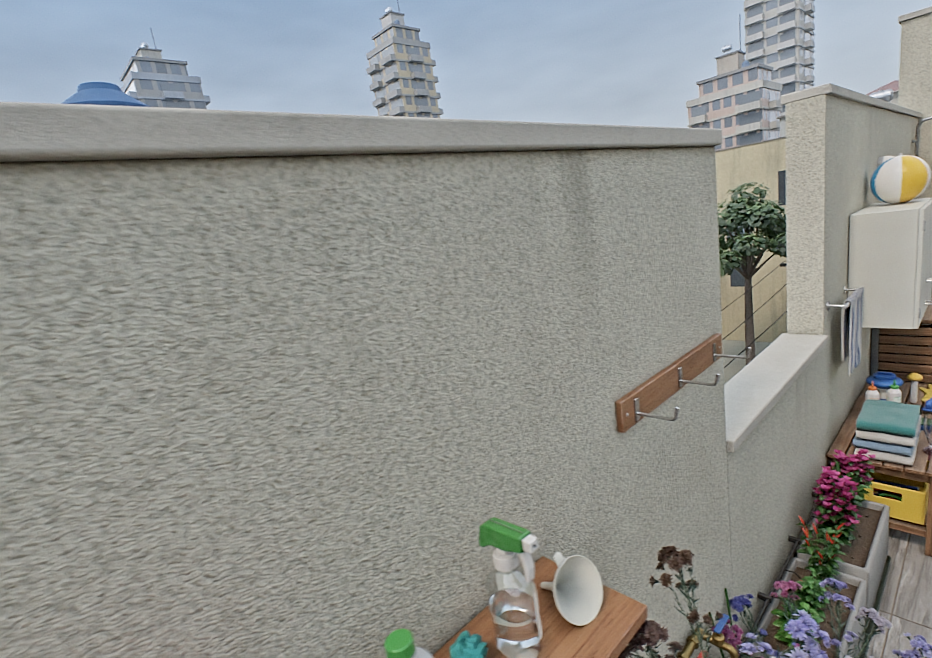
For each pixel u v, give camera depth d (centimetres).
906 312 252.0
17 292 38.9
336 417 58.9
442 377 70.2
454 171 69.4
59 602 41.9
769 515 189.2
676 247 119.7
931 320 306.4
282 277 53.4
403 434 66.0
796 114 218.9
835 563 184.0
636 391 107.2
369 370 61.7
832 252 237.2
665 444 122.0
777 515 197.0
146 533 46.0
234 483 51.2
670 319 119.8
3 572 39.3
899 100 452.5
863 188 282.4
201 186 47.5
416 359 66.8
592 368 97.1
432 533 70.6
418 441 67.8
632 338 107.4
